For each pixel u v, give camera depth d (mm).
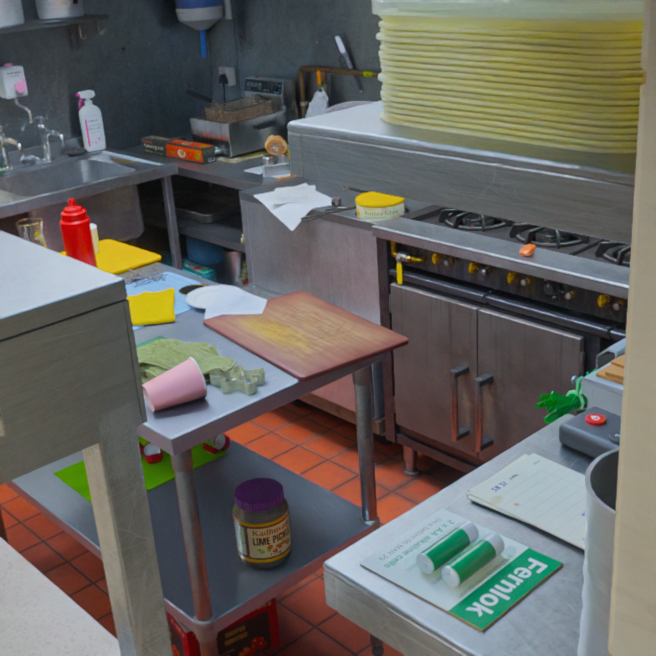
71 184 4481
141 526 578
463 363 2972
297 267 3547
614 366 878
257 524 2228
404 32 489
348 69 4276
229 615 2153
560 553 643
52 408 518
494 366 2880
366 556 654
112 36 4597
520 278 2773
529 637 571
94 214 4100
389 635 619
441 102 486
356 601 635
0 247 598
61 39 4430
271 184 3729
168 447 1908
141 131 4827
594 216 409
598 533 498
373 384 3315
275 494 2248
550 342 2695
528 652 560
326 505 2513
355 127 512
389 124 514
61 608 987
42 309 499
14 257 577
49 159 4435
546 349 2713
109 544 578
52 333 507
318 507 2507
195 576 2070
